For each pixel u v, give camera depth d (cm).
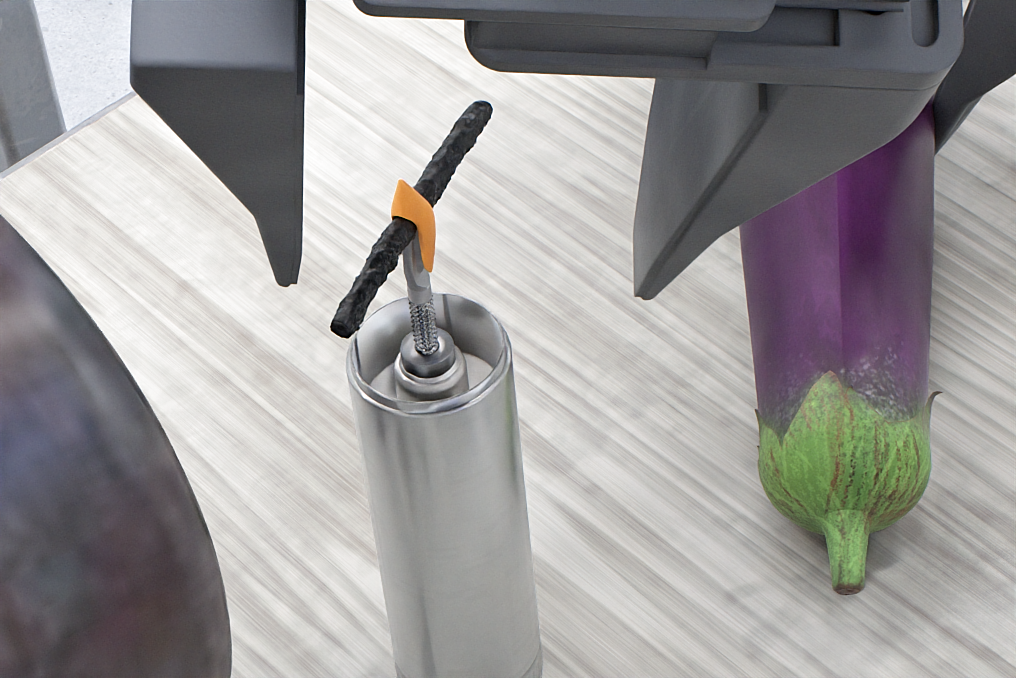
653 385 57.1
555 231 60.4
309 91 64.8
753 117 34.8
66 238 63.0
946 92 55.7
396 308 47.3
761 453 52.7
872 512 51.7
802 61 33.1
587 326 58.5
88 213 63.4
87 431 40.4
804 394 52.1
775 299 53.7
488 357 47.7
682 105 38.5
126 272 61.9
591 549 54.6
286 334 59.8
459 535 48.0
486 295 59.6
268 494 57.0
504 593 49.6
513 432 47.2
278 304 60.4
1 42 126.9
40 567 40.8
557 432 56.7
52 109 131.3
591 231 60.3
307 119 64.2
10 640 41.1
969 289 57.3
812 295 53.0
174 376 59.6
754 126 34.9
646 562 54.2
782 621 52.7
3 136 130.7
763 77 33.4
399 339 47.9
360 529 55.9
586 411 56.9
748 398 56.4
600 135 62.2
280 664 54.1
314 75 65.1
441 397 46.5
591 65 33.2
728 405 56.4
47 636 41.4
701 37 32.7
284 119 35.1
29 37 127.8
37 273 40.0
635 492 55.3
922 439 51.7
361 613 54.6
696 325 58.0
